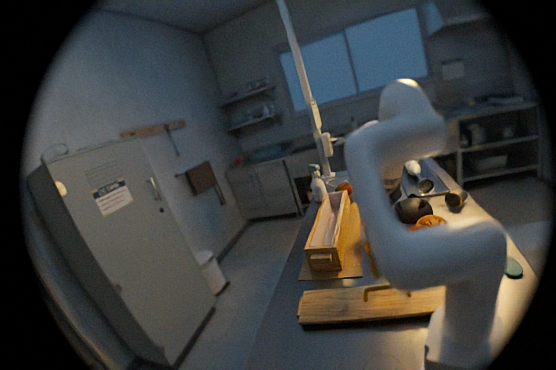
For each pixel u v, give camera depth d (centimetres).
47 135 123.5
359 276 63.7
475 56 228.3
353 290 57.1
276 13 267.9
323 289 63.6
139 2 179.7
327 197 101.3
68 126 137.6
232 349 148.7
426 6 212.0
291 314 58.6
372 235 31.4
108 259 114.8
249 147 345.1
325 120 301.9
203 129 276.8
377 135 36.9
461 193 77.8
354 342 46.3
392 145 36.4
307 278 69.2
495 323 32.2
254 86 309.5
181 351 143.6
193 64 277.1
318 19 259.3
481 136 223.0
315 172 112.8
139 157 144.6
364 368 40.5
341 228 76.5
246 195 306.8
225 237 279.6
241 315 176.8
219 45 300.1
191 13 236.9
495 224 26.6
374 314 48.7
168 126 221.6
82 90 148.7
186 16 239.5
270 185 291.5
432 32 220.4
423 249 27.3
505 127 224.4
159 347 129.6
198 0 215.7
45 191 101.2
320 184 112.9
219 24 289.4
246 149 347.7
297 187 309.7
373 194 32.5
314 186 113.4
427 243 27.6
